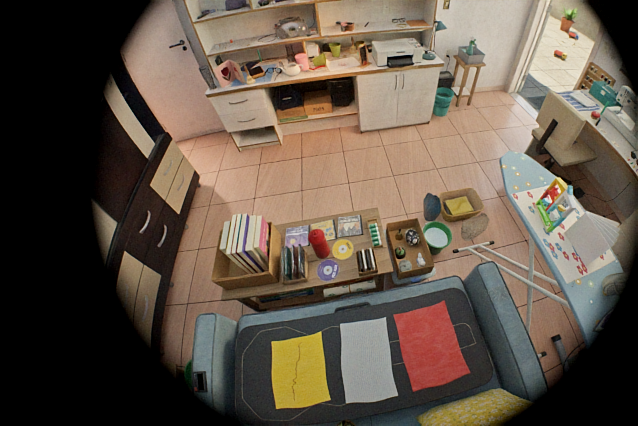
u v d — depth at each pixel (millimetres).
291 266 1207
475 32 2609
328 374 890
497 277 1073
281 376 881
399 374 885
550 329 1388
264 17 2131
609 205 1970
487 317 1046
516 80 3075
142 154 1527
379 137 2655
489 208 2020
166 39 1947
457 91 2961
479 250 1782
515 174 1136
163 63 2085
